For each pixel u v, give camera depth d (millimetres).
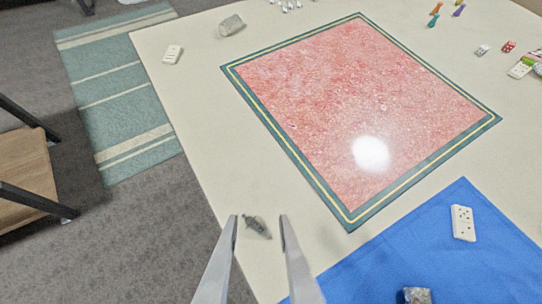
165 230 1032
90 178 1130
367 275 305
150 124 1279
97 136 1232
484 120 428
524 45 537
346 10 578
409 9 590
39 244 988
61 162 1163
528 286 306
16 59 1472
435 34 546
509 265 317
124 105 1332
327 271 305
